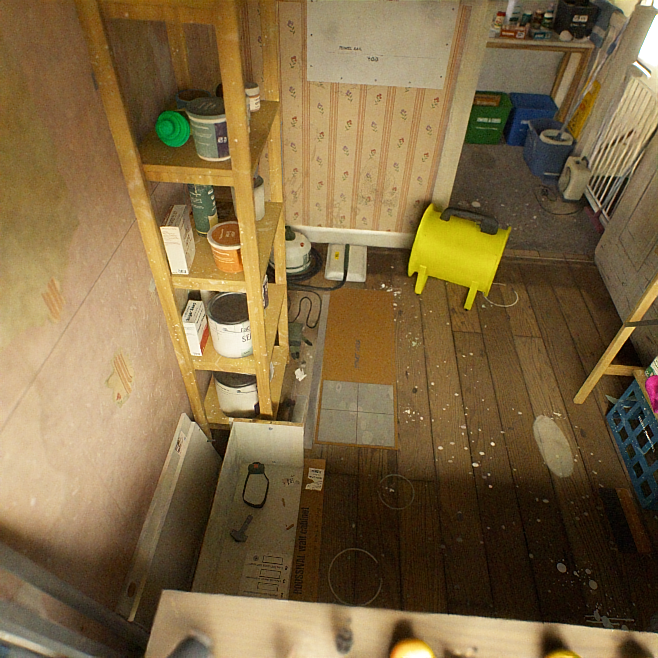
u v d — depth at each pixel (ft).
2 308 2.400
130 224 3.739
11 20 2.316
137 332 4.015
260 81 7.303
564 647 2.442
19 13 2.366
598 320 8.003
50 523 2.958
